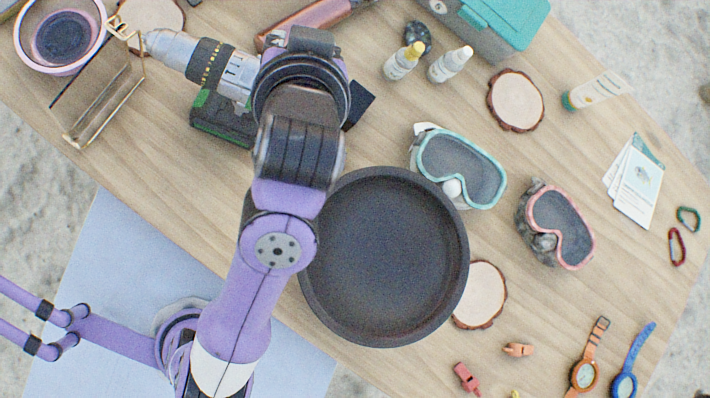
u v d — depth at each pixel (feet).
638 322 3.340
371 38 2.982
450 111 3.072
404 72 2.830
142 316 2.897
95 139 2.540
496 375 3.013
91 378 2.784
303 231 1.107
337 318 2.596
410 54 2.679
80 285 2.817
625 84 2.866
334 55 1.565
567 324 3.173
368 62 2.963
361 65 2.951
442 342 2.939
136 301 2.896
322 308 2.465
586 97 3.096
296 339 3.120
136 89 2.614
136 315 2.889
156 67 2.650
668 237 3.477
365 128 2.924
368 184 2.698
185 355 1.535
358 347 2.811
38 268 4.560
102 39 2.407
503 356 3.035
